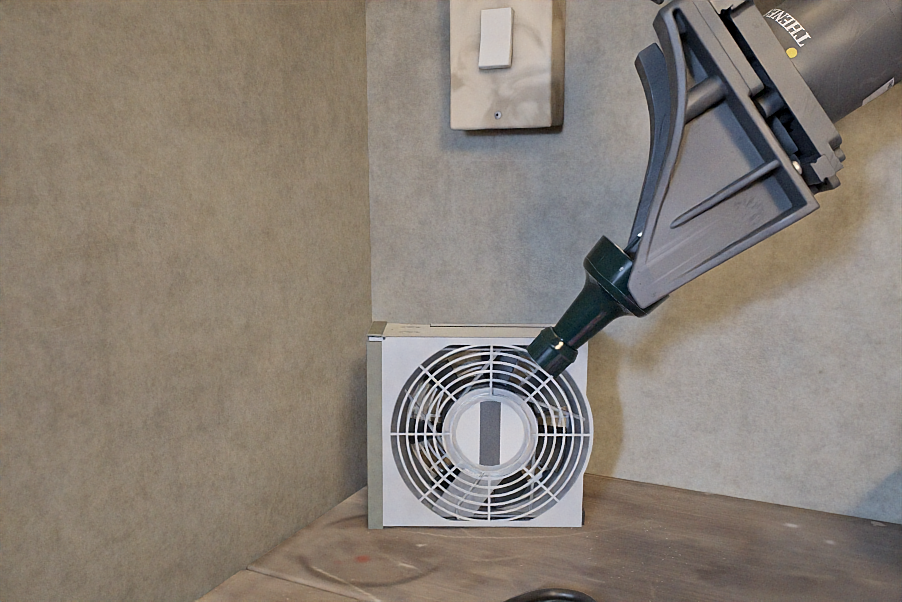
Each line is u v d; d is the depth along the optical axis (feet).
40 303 1.228
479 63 1.729
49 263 1.238
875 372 1.617
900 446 1.617
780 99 1.054
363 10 1.999
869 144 1.562
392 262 2.081
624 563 1.461
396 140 2.023
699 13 1.001
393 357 1.550
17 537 1.218
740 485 1.769
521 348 1.549
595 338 1.868
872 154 1.563
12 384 1.194
